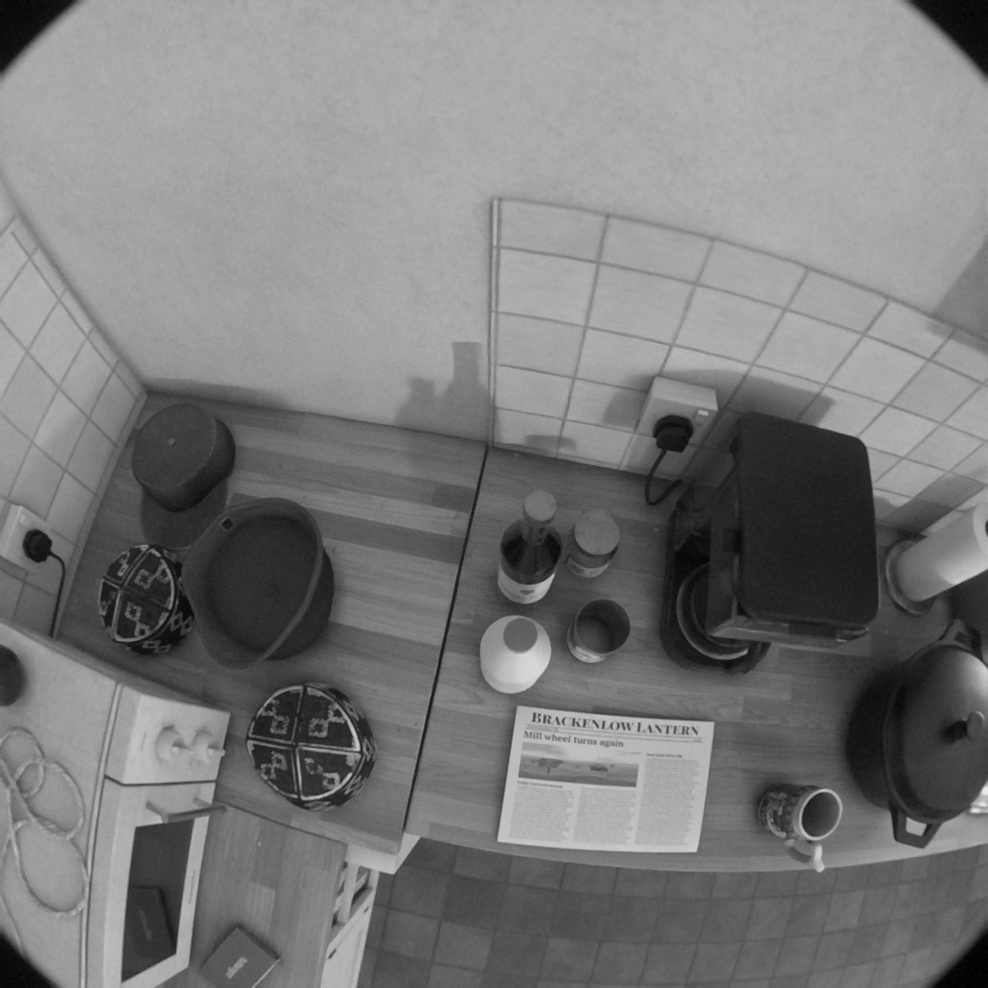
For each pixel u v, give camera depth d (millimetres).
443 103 411
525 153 450
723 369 651
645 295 574
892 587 842
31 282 611
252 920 638
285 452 942
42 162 462
